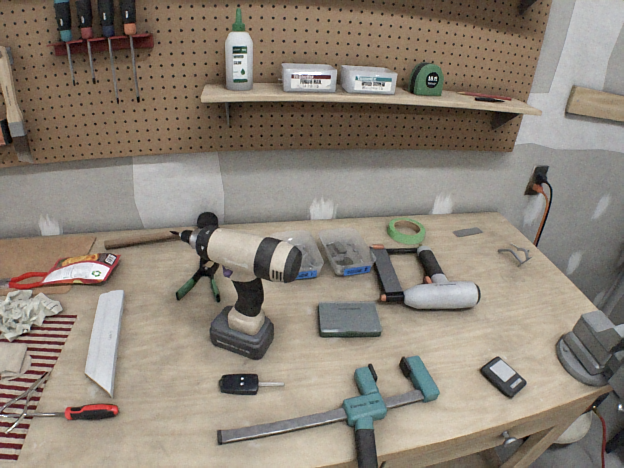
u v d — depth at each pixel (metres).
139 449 0.502
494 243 1.045
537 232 1.203
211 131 0.867
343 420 0.575
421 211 1.160
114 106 0.782
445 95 0.856
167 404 0.574
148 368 0.629
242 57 0.709
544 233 1.341
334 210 1.096
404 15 0.787
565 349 0.679
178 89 0.794
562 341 0.705
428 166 1.068
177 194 0.968
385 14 0.780
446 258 0.968
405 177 1.076
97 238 0.949
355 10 0.765
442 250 0.998
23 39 0.646
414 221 1.073
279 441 0.538
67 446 0.484
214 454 0.511
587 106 1.018
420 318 0.778
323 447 0.534
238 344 0.653
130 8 0.638
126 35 0.679
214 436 0.536
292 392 0.614
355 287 0.852
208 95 0.702
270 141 0.912
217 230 0.568
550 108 1.023
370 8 0.767
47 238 0.927
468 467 1.129
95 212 0.947
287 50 0.792
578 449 1.335
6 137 0.720
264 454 0.518
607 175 1.234
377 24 0.791
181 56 0.754
